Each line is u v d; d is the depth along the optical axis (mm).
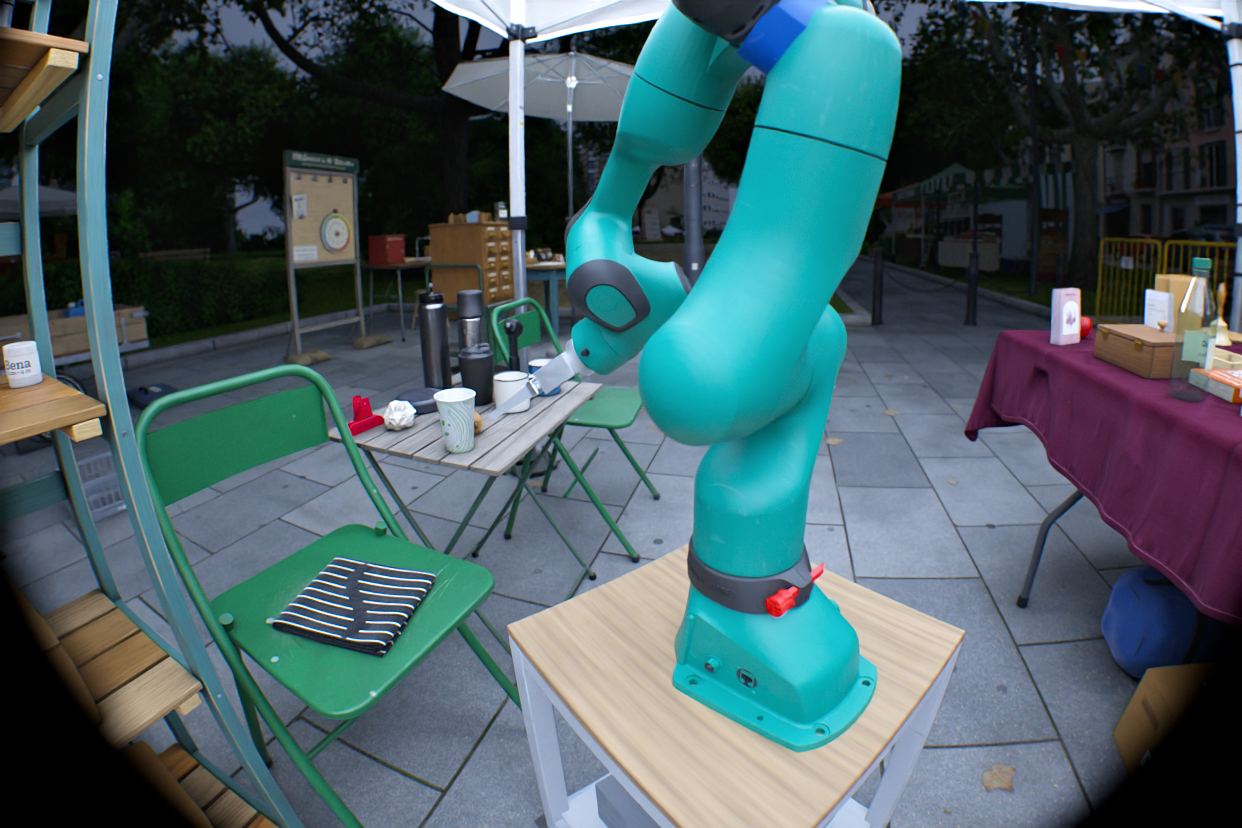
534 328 1822
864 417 2612
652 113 496
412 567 759
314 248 4089
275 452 784
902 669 415
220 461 680
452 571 758
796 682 365
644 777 325
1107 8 1364
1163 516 506
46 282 3070
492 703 907
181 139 18975
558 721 869
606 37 21515
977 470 1863
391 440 959
